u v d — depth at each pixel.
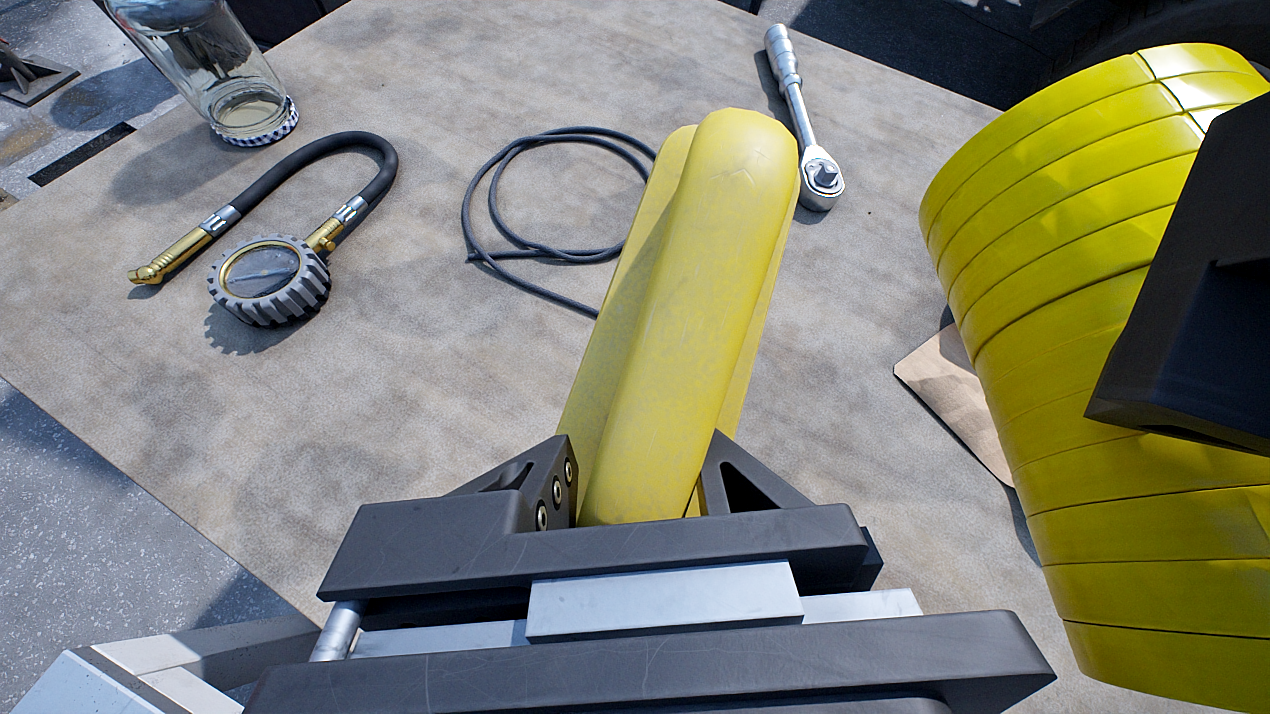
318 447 0.302
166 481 0.288
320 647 0.068
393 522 0.078
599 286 0.370
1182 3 1.072
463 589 0.071
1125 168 0.108
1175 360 0.059
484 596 0.076
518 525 0.077
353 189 0.398
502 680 0.057
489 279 0.366
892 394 0.344
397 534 0.076
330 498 0.289
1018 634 0.054
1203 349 0.059
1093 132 0.115
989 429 0.326
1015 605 0.286
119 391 0.310
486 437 0.312
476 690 0.057
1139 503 0.093
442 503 0.080
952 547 0.299
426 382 0.326
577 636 0.064
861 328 0.367
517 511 0.078
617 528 0.072
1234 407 0.058
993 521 0.308
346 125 0.430
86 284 0.343
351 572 0.072
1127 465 0.096
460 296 0.358
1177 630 0.086
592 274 0.374
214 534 0.277
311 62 0.465
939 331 0.371
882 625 0.056
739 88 0.488
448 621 0.079
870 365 0.353
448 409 0.319
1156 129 0.108
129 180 0.388
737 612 0.062
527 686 0.057
